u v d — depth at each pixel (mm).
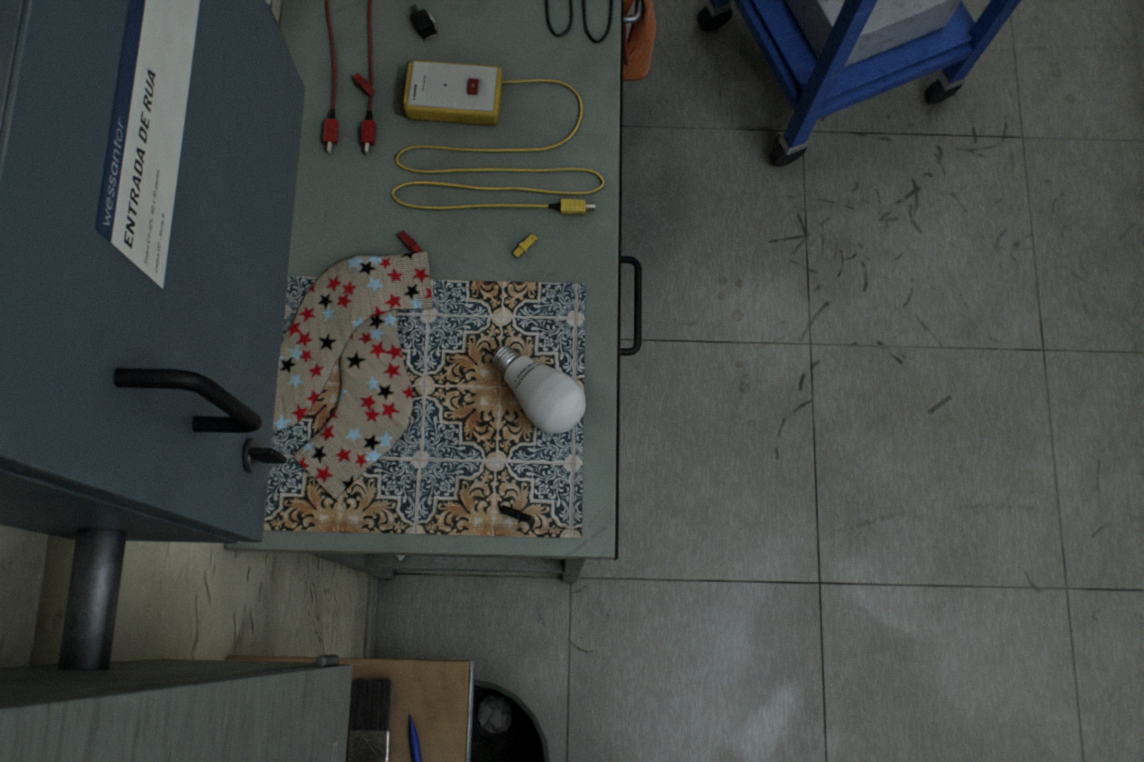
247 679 551
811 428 1902
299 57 1113
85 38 411
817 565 1840
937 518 1865
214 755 500
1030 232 2009
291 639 1245
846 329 1952
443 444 1009
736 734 1765
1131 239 2010
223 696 512
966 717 1779
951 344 1948
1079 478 1889
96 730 370
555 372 980
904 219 2011
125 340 456
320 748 730
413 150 1088
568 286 1052
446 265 1056
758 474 1879
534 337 1038
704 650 1799
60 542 658
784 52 1850
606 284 1055
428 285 1040
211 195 562
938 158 2045
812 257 1987
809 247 1992
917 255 1992
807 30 1840
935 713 1780
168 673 556
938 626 1817
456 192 1077
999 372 1937
